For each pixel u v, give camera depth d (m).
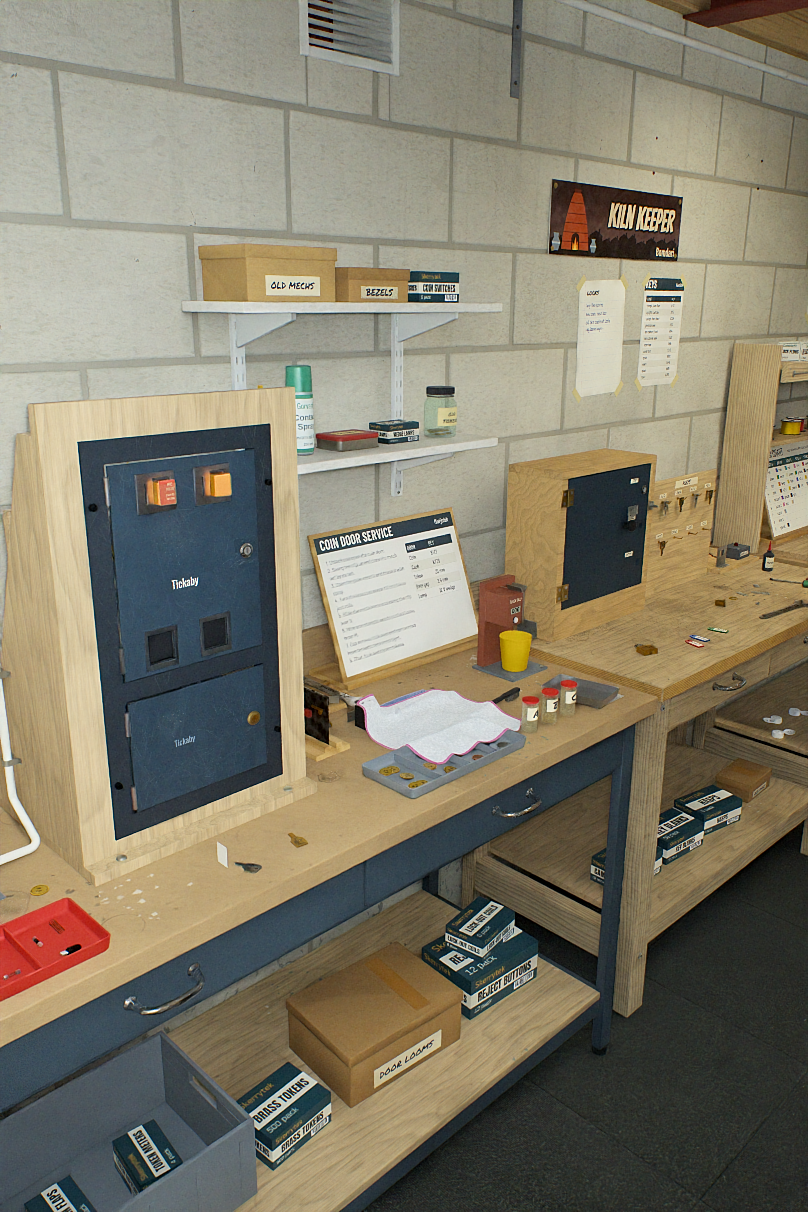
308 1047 2.003
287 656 1.563
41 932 1.265
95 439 1.253
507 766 1.732
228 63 1.719
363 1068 1.912
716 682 2.356
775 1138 2.080
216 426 1.375
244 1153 1.680
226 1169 1.657
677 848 2.679
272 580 1.503
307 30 1.806
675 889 2.551
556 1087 2.207
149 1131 1.777
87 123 1.573
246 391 1.397
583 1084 2.216
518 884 2.604
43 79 1.513
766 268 3.201
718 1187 1.964
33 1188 1.732
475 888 2.731
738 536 3.248
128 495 1.296
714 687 2.343
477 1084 1.979
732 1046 2.333
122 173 1.630
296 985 2.259
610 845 2.132
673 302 2.862
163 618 1.377
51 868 1.414
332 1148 1.829
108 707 1.350
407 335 2.100
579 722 1.915
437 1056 2.051
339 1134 1.859
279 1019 2.153
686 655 2.284
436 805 1.597
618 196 2.566
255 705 1.531
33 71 1.500
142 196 1.663
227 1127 1.741
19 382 1.587
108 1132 1.835
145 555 1.334
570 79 2.344
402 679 2.126
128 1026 1.288
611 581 2.484
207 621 1.435
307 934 1.491
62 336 1.620
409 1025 1.970
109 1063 1.801
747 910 2.853
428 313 2.044
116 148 1.614
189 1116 1.850
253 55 1.750
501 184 2.259
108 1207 1.696
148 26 1.608
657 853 2.592
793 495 3.472
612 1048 2.323
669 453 3.038
